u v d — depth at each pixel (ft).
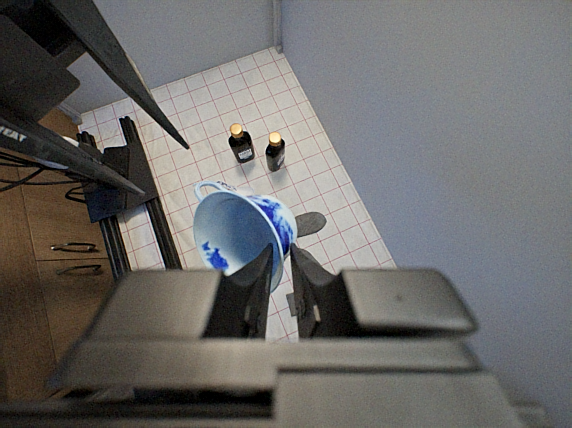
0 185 1.979
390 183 1.394
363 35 1.108
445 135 0.906
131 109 2.065
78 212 2.692
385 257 1.778
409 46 0.898
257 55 2.200
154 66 1.923
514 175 0.730
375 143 1.373
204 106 2.073
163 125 0.423
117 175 0.444
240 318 0.168
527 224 0.753
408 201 1.298
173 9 1.599
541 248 0.742
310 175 1.928
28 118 0.399
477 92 0.735
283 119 2.046
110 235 1.712
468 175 0.882
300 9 1.569
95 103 2.014
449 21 0.728
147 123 2.033
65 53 0.395
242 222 0.644
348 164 1.838
